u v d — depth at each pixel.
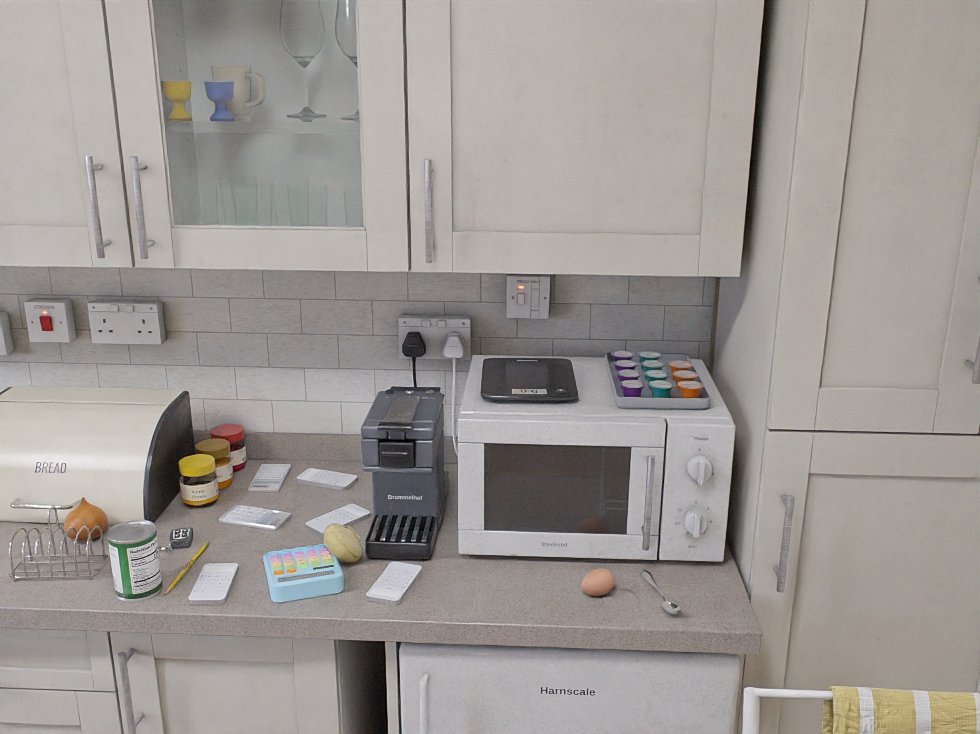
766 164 1.544
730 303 1.809
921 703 0.806
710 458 1.596
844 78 1.332
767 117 1.544
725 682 1.535
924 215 1.393
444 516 1.847
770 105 1.525
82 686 1.630
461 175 1.588
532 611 1.535
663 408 1.636
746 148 1.542
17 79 1.577
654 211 1.590
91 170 1.568
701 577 1.636
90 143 1.596
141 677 1.617
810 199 1.386
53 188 1.632
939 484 1.524
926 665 1.629
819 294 1.430
